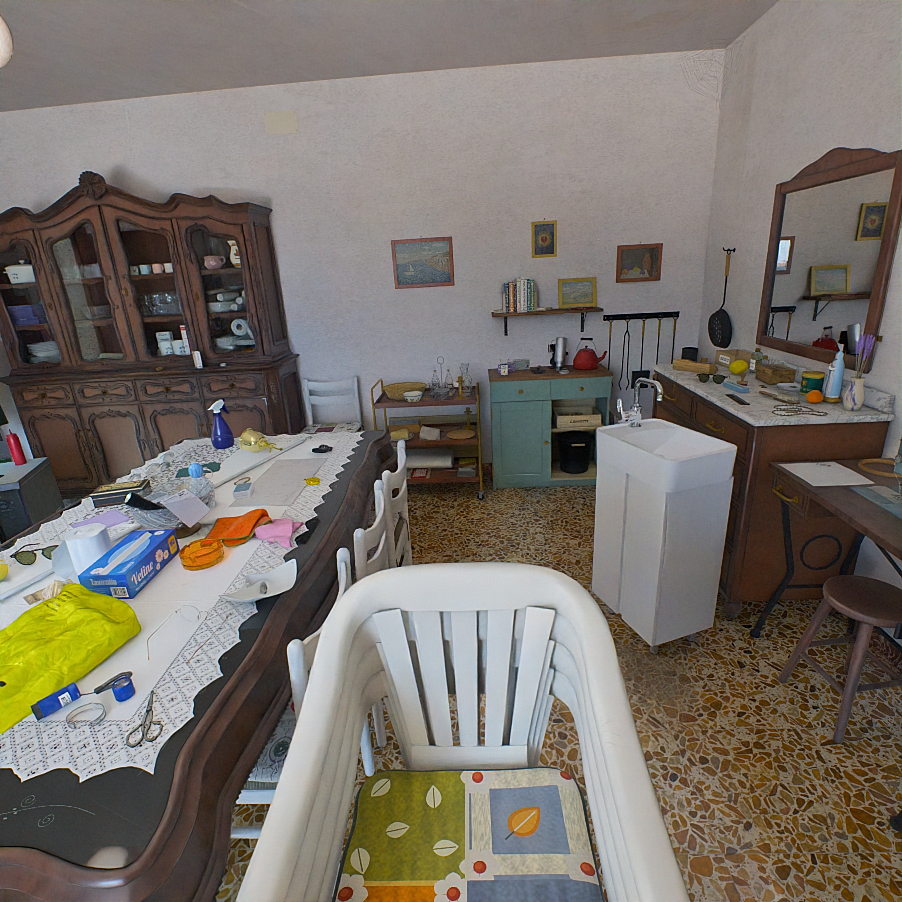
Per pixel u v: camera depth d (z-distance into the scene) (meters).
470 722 0.954
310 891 0.702
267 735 0.998
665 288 3.533
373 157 3.347
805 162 2.365
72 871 0.659
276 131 3.317
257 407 3.476
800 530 2.080
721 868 1.326
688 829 1.425
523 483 3.719
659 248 3.433
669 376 2.779
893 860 1.313
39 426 3.615
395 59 2.968
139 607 1.214
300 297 3.668
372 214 3.463
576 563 2.745
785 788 1.517
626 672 1.994
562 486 3.708
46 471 2.952
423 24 2.564
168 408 3.514
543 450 3.575
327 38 2.651
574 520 3.206
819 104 2.247
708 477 1.787
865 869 1.298
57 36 2.423
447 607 0.935
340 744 0.836
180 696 0.940
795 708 1.785
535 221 3.417
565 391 3.429
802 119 2.370
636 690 1.907
